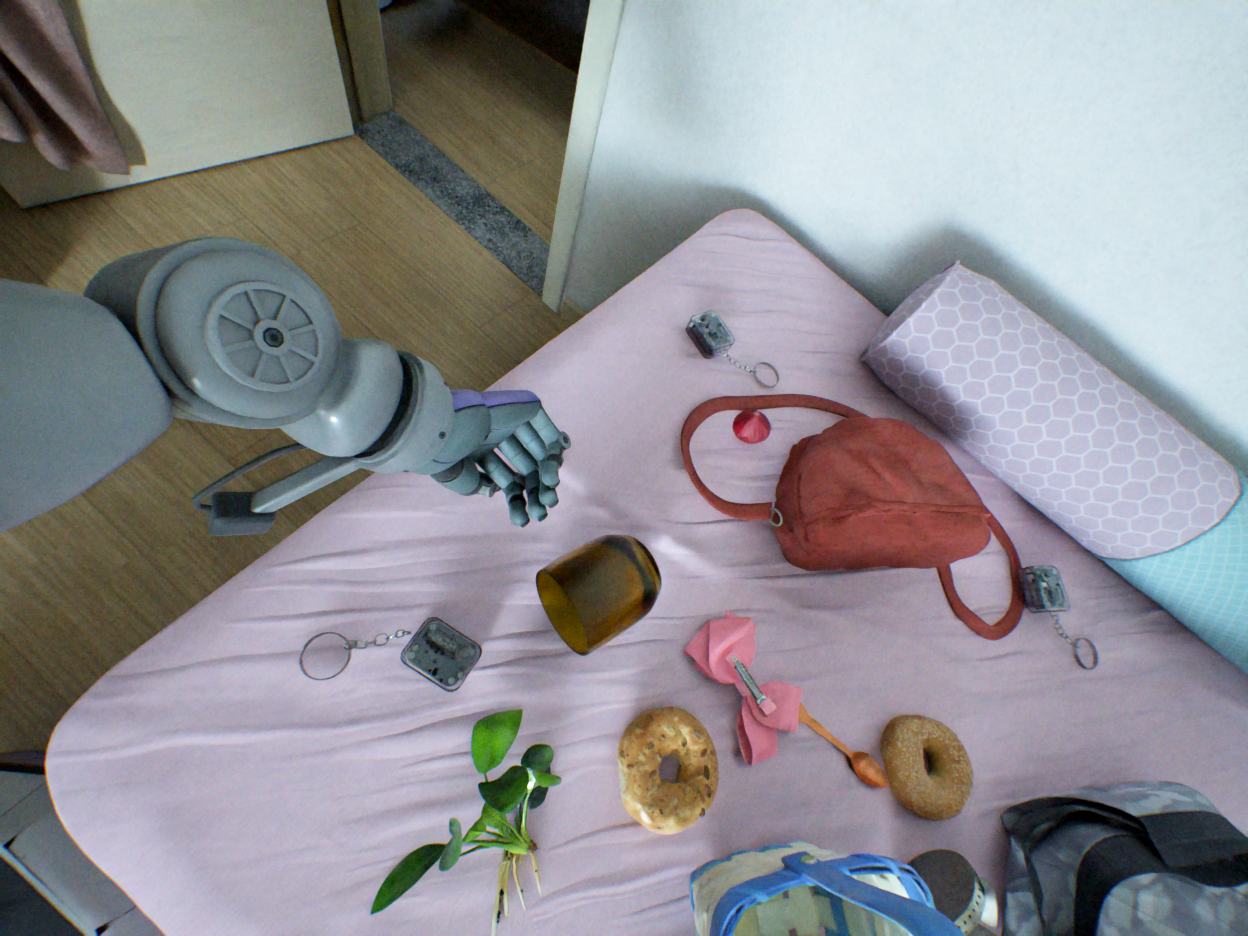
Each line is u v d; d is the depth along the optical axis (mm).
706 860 397
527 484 375
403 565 420
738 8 633
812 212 736
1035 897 403
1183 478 528
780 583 509
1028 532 627
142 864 317
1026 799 473
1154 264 548
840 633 507
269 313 179
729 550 509
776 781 435
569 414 519
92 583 816
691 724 406
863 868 307
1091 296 599
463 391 286
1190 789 490
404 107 1409
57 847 531
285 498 257
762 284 673
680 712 410
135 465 897
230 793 338
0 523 142
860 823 440
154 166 1093
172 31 950
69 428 141
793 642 489
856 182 676
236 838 330
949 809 440
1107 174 527
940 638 533
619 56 765
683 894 384
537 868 362
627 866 380
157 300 158
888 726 471
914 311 558
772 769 438
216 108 1084
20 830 523
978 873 451
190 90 1033
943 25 531
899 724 466
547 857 369
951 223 639
